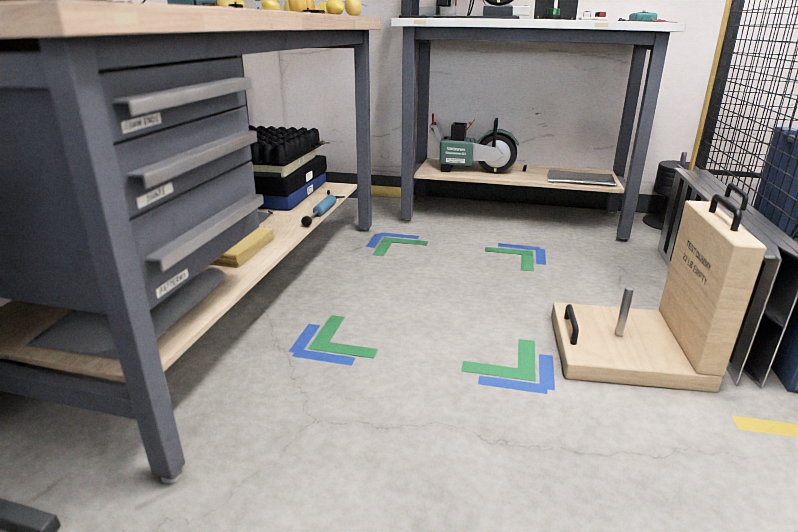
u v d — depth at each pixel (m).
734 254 1.161
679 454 1.126
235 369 1.408
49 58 0.699
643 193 2.589
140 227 0.892
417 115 2.594
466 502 1.015
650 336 1.469
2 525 0.927
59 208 0.873
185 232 1.022
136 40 0.828
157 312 1.173
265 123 2.659
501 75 2.517
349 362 1.438
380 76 2.653
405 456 1.126
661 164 2.372
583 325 1.524
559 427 1.208
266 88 2.628
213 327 1.603
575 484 1.054
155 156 0.911
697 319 1.321
